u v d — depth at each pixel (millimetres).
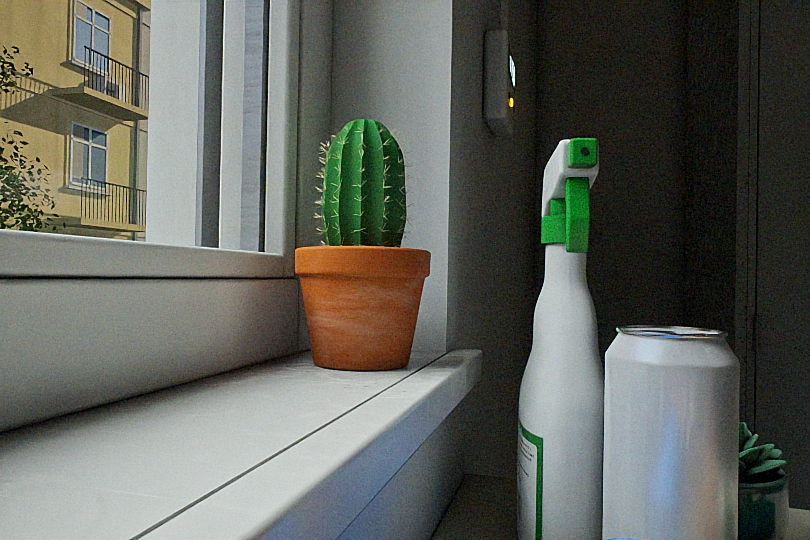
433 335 470
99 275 259
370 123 386
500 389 846
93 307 251
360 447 206
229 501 153
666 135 1493
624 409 307
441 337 468
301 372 358
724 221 1079
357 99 490
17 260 219
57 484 163
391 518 328
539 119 1577
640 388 300
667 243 1488
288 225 429
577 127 1551
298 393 294
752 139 997
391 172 383
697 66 1334
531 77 1378
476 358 454
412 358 428
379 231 375
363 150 373
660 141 1496
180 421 235
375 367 366
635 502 300
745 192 999
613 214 1524
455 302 503
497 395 812
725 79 1087
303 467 181
